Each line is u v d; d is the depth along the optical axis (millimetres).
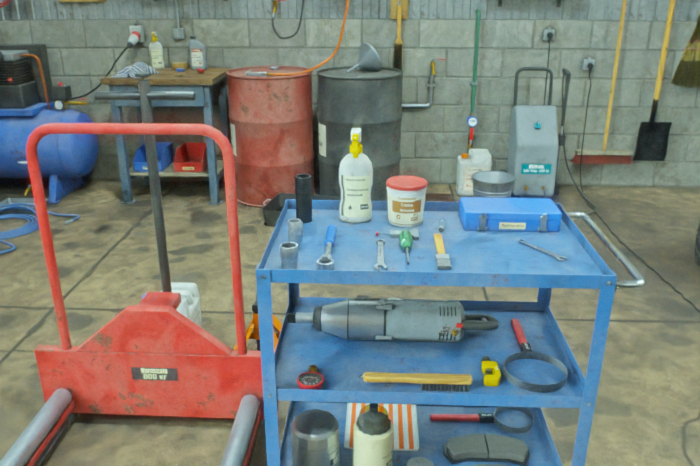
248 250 3748
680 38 4472
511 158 4533
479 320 1881
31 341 2804
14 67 4348
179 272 3468
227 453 1907
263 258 1533
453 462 1846
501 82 4643
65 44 4691
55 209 4420
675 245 3808
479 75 4633
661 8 4414
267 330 1517
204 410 2233
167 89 4227
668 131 4572
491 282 1448
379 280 1459
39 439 1999
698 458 2109
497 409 2061
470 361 1747
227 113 4750
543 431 1983
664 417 2310
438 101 4715
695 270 3480
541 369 1710
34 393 2450
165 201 4574
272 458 1655
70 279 3387
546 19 4471
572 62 4568
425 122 4776
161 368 2178
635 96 4633
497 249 1644
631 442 2187
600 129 4732
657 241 3867
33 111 4399
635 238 3912
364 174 1768
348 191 1790
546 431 1967
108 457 2122
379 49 4600
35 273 3456
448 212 1904
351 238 1714
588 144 4776
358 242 1688
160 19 4599
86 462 2099
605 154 4693
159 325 2117
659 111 4664
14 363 2642
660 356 2687
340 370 1708
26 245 3821
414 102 4726
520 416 2052
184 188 4857
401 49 4538
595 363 1508
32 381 2523
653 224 4135
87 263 3578
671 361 2651
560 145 4412
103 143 4953
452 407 2097
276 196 4345
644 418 2306
